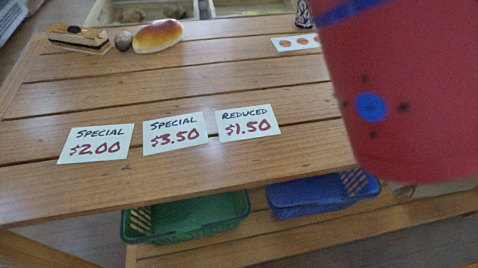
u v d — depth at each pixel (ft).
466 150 0.438
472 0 0.350
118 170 1.164
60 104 1.422
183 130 1.325
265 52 1.826
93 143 1.250
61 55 1.726
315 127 1.379
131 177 1.143
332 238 3.193
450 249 3.675
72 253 3.456
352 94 0.501
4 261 1.291
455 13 0.355
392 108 0.449
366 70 0.445
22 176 1.123
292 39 1.944
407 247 3.678
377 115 0.475
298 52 1.843
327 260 3.533
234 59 1.757
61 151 1.218
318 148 1.288
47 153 1.207
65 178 1.126
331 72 0.542
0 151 1.204
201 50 1.815
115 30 1.959
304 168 1.209
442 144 0.440
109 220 3.775
